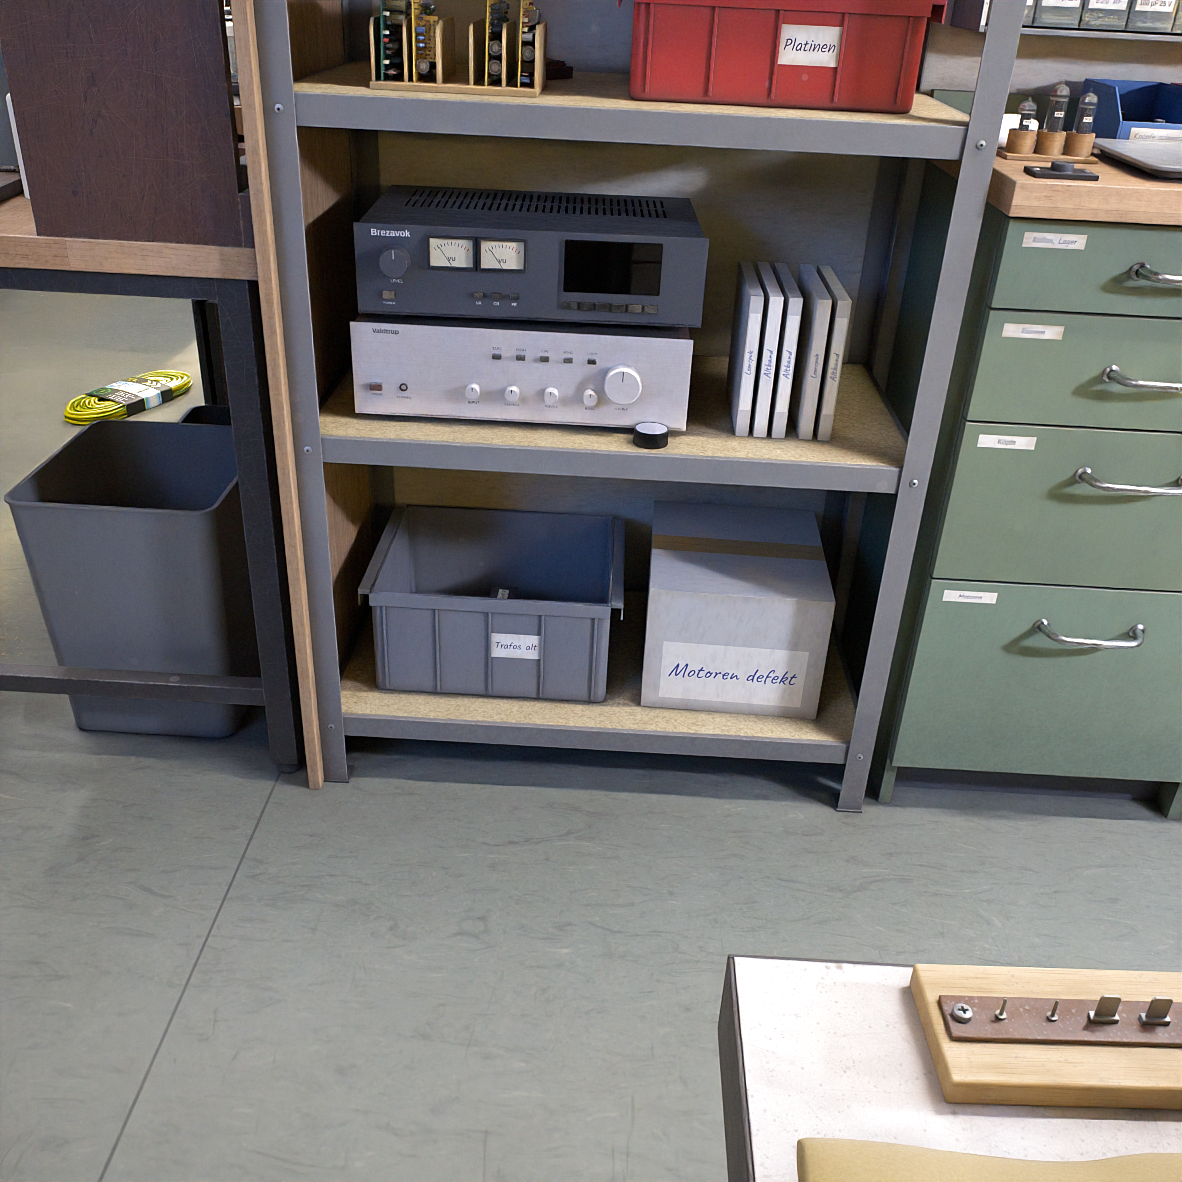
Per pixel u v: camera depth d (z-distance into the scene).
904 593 1.495
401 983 1.363
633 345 1.412
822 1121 0.328
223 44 1.209
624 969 1.397
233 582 1.686
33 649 1.959
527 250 1.375
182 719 1.744
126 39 1.208
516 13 1.564
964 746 1.619
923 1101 0.336
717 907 1.496
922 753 1.628
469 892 1.500
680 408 1.450
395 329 1.413
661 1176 1.162
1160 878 1.581
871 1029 0.358
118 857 1.528
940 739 1.615
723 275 1.727
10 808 1.604
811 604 1.579
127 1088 1.223
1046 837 1.646
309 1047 1.279
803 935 1.459
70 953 1.381
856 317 1.748
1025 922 1.496
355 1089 1.234
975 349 1.359
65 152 1.266
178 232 1.305
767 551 1.703
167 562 1.595
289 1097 1.222
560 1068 1.269
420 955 1.402
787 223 1.687
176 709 1.734
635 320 1.417
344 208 1.616
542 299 1.404
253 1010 1.320
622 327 1.449
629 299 1.404
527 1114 1.217
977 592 1.497
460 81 1.316
